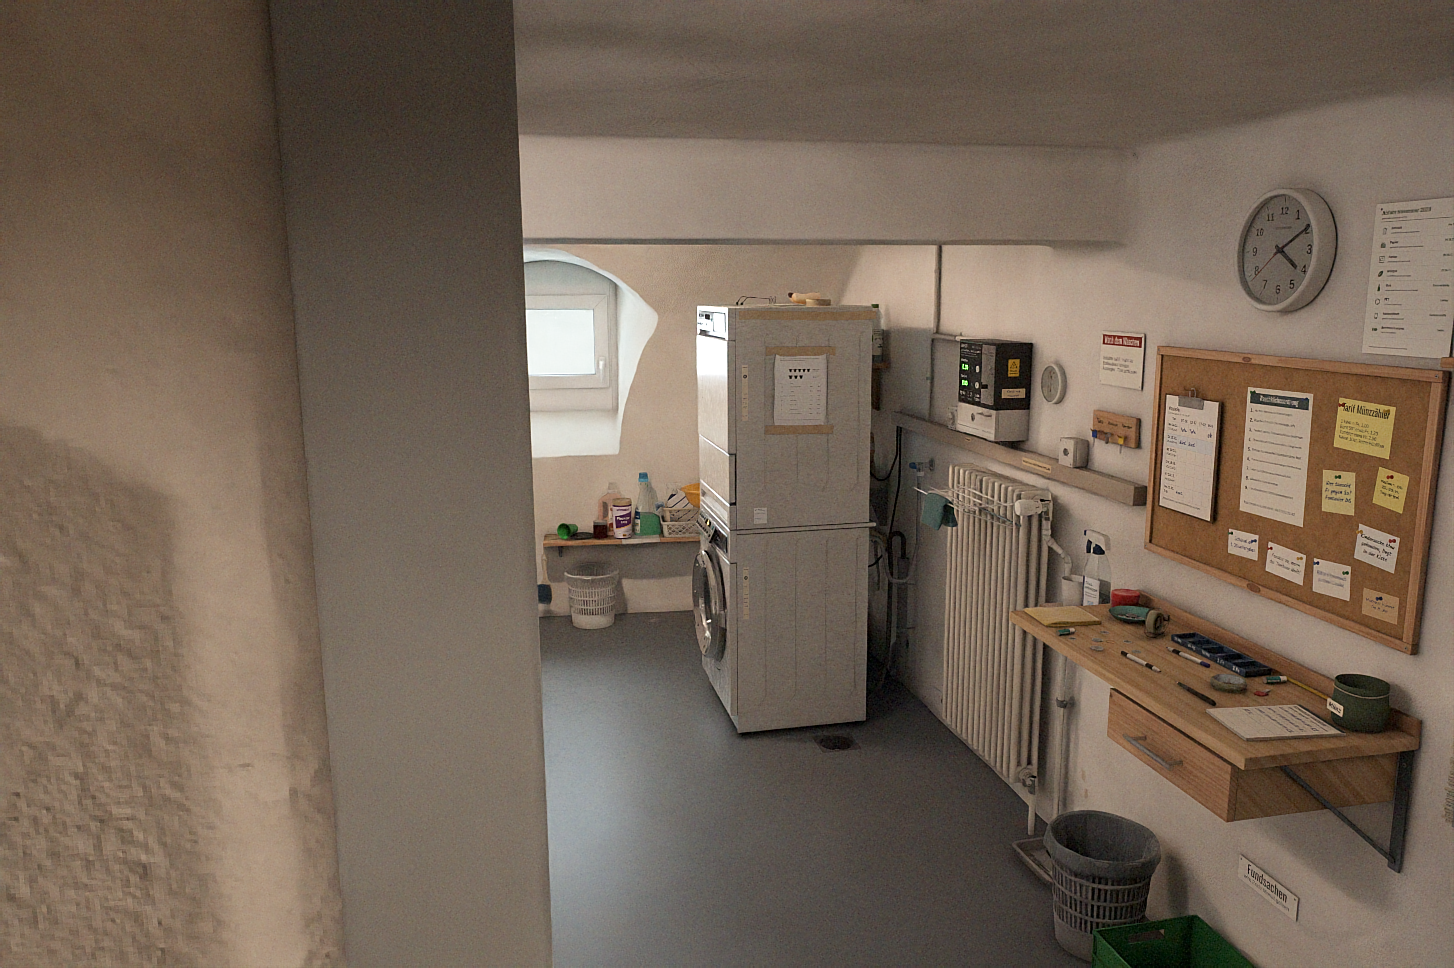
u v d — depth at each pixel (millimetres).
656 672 5053
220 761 230
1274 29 1581
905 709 4594
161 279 211
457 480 222
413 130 208
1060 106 2263
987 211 2922
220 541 222
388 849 233
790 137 2717
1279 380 2448
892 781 3930
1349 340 2262
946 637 4041
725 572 4253
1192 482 2754
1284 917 2534
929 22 1533
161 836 231
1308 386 2362
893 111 2314
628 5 1428
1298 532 2412
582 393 6203
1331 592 2323
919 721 4467
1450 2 1439
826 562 4262
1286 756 2061
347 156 207
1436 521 2071
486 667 230
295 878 238
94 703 223
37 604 219
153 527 220
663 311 5456
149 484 218
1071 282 3320
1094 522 3261
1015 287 3680
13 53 200
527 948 244
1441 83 2001
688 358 5660
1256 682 2422
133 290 211
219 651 226
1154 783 3022
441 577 225
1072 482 3294
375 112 206
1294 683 2411
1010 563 3523
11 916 227
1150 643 2688
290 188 206
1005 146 2891
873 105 2232
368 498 219
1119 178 2987
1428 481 2061
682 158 2717
